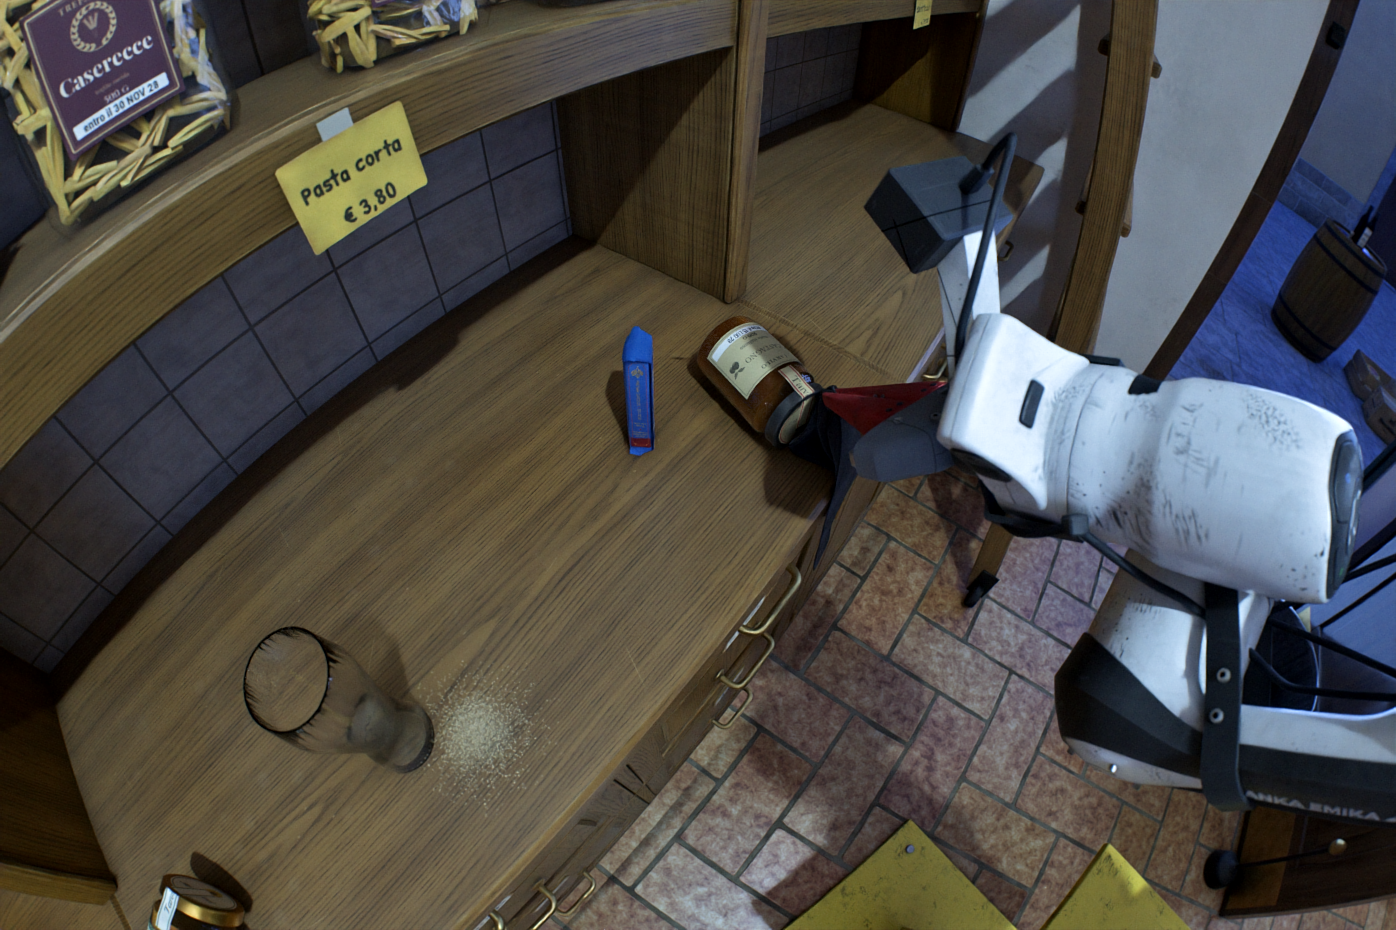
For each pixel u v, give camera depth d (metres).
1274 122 0.625
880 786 1.081
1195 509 0.165
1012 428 0.224
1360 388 1.999
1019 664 1.246
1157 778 0.182
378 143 0.235
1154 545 0.188
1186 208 0.881
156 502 0.393
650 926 0.890
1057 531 0.223
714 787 1.087
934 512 1.533
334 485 0.473
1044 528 0.230
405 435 0.513
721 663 0.701
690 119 0.499
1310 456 0.127
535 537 0.451
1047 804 1.018
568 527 0.458
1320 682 0.871
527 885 0.507
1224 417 0.160
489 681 0.374
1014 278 1.294
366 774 0.320
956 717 1.173
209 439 0.428
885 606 1.356
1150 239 0.984
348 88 0.223
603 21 0.302
